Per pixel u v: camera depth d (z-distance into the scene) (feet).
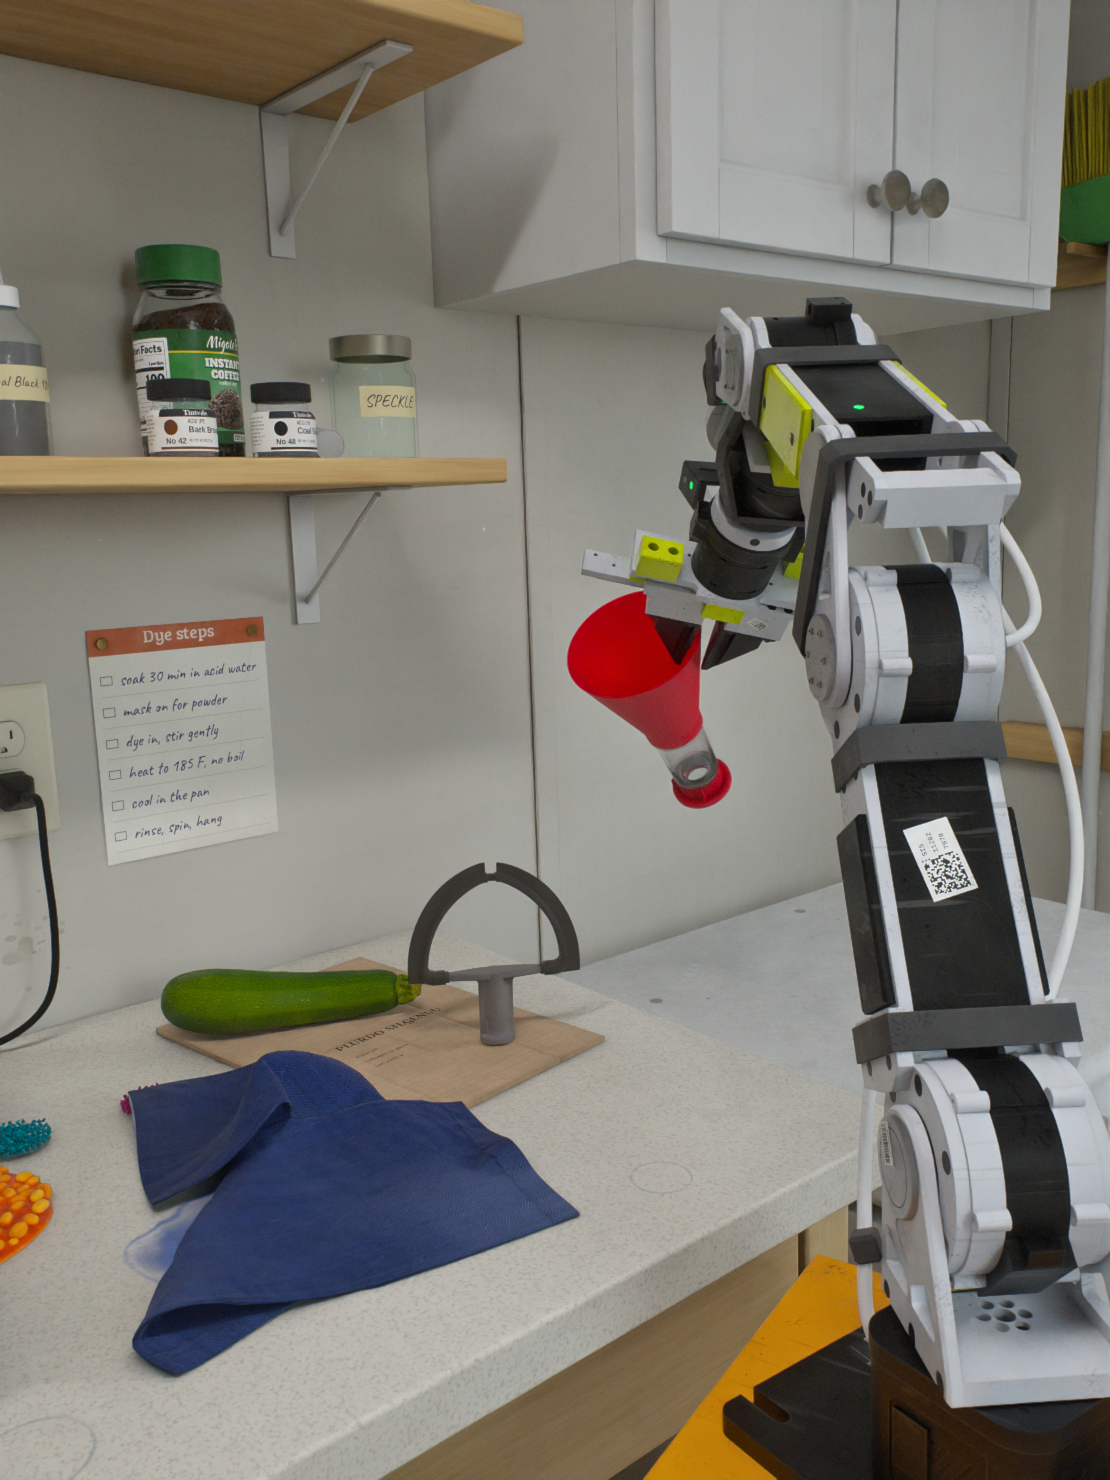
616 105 3.405
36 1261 2.428
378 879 4.239
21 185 3.311
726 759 5.258
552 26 3.547
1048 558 6.017
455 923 4.464
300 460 3.132
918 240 4.075
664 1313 2.592
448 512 4.249
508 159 3.757
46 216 3.357
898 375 2.250
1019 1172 1.645
